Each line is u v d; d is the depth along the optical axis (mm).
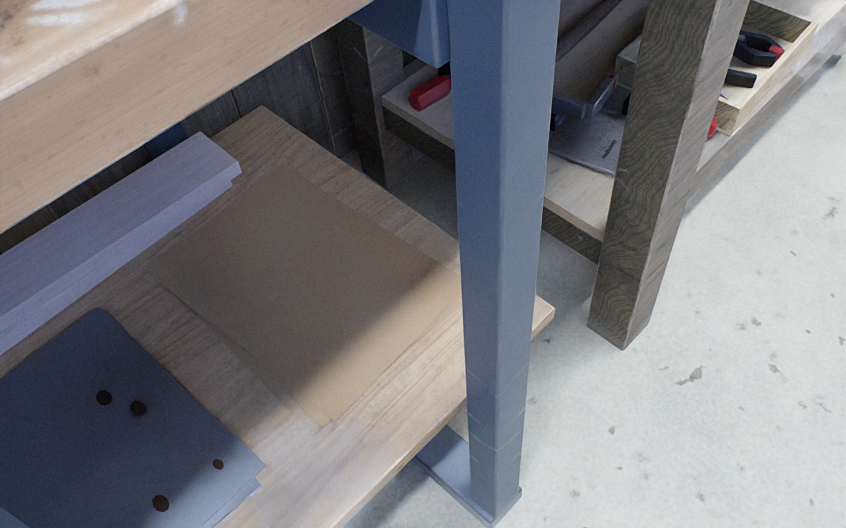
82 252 842
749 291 1136
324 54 1176
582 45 1192
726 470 973
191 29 286
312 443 734
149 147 985
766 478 964
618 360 1077
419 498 970
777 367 1058
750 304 1122
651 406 1032
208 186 904
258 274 856
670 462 983
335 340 798
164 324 826
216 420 747
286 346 797
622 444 1001
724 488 959
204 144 937
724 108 1031
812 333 1088
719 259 1175
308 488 707
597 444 1003
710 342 1087
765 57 1115
